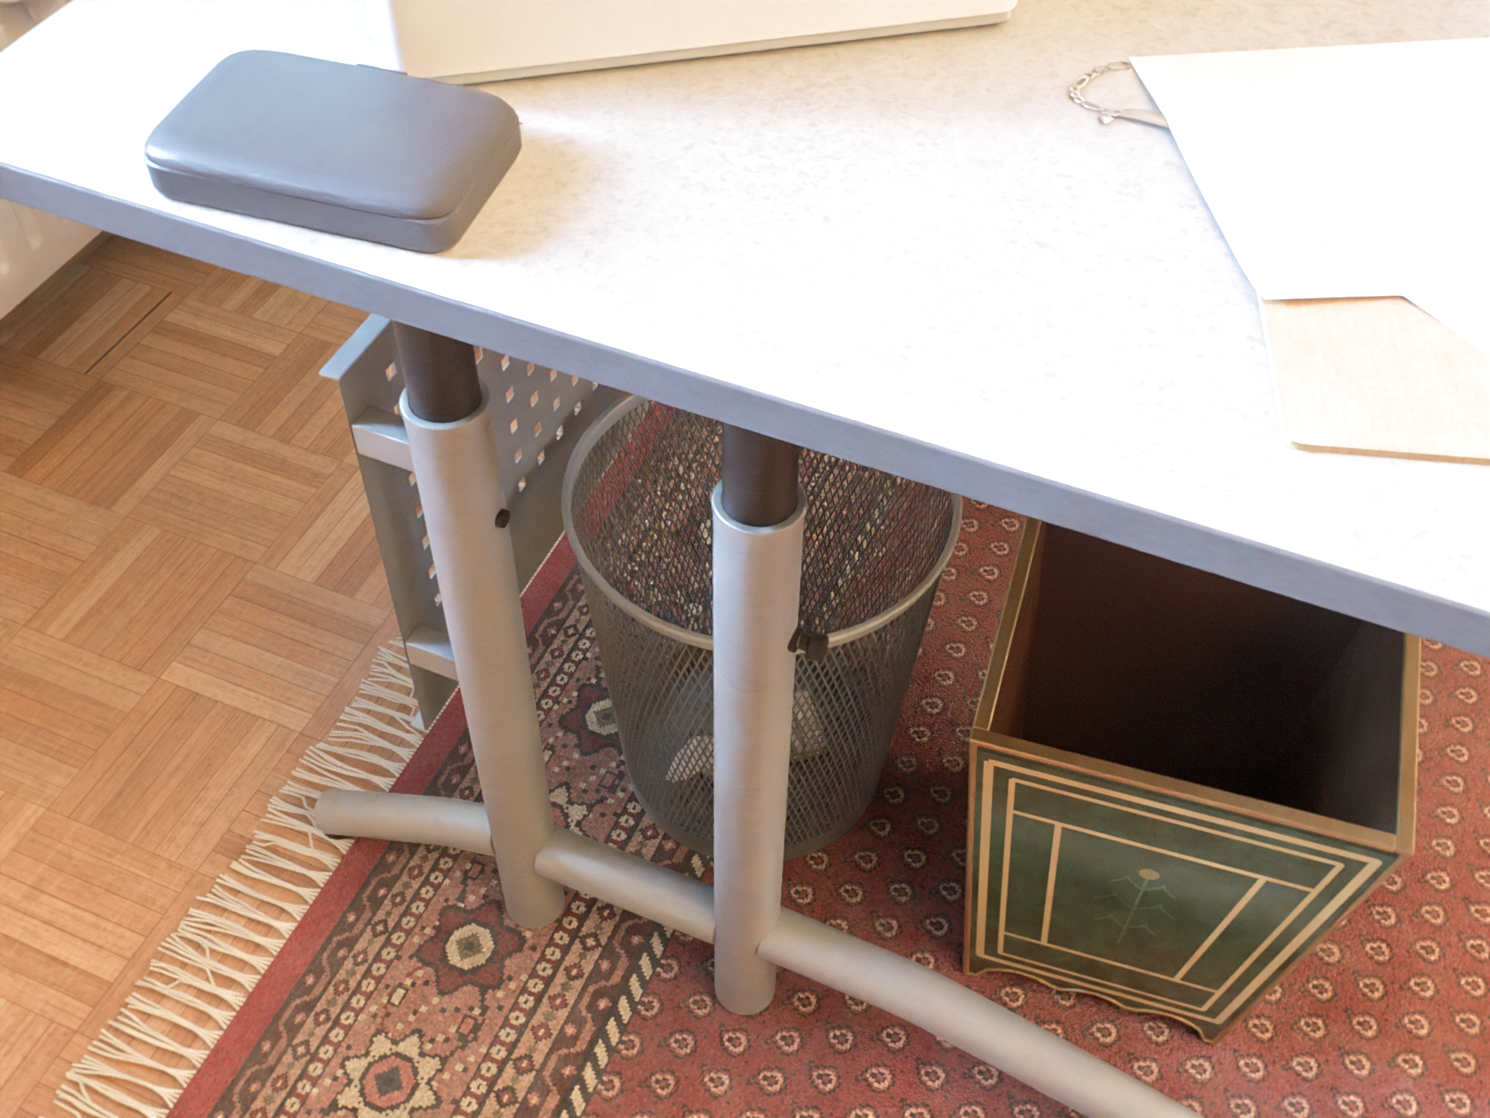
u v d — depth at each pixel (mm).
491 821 1207
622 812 1402
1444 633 614
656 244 738
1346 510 633
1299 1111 1234
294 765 1439
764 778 1011
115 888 1354
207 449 1704
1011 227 752
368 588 1579
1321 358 687
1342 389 674
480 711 1085
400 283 717
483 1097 1230
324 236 738
